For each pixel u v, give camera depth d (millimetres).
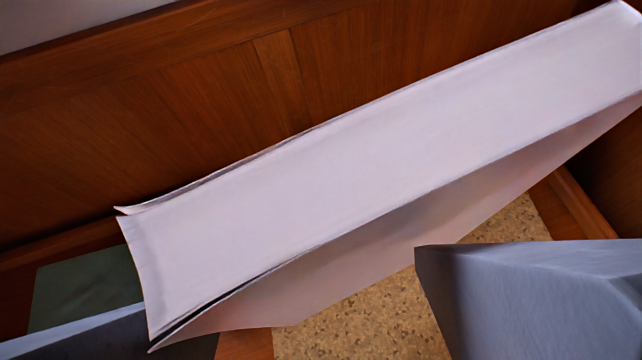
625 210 384
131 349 69
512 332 54
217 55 278
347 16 285
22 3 207
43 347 50
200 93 305
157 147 345
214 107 324
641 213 366
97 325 62
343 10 267
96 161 336
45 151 306
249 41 277
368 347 318
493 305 59
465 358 82
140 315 74
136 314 73
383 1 284
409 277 342
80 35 226
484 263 60
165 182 398
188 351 91
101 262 389
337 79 343
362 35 307
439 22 322
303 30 284
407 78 376
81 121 291
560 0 347
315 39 295
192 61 276
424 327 320
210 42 254
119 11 227
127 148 334
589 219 333
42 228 399
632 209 375
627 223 388
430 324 321
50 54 226
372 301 336
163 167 374
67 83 247
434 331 318
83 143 312
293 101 343
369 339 321
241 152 394
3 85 234
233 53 281
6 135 280
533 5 341
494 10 331
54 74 238
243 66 295
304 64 314
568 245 58
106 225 387
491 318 61
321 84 342
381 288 340
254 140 384
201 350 99
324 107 373
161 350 79
